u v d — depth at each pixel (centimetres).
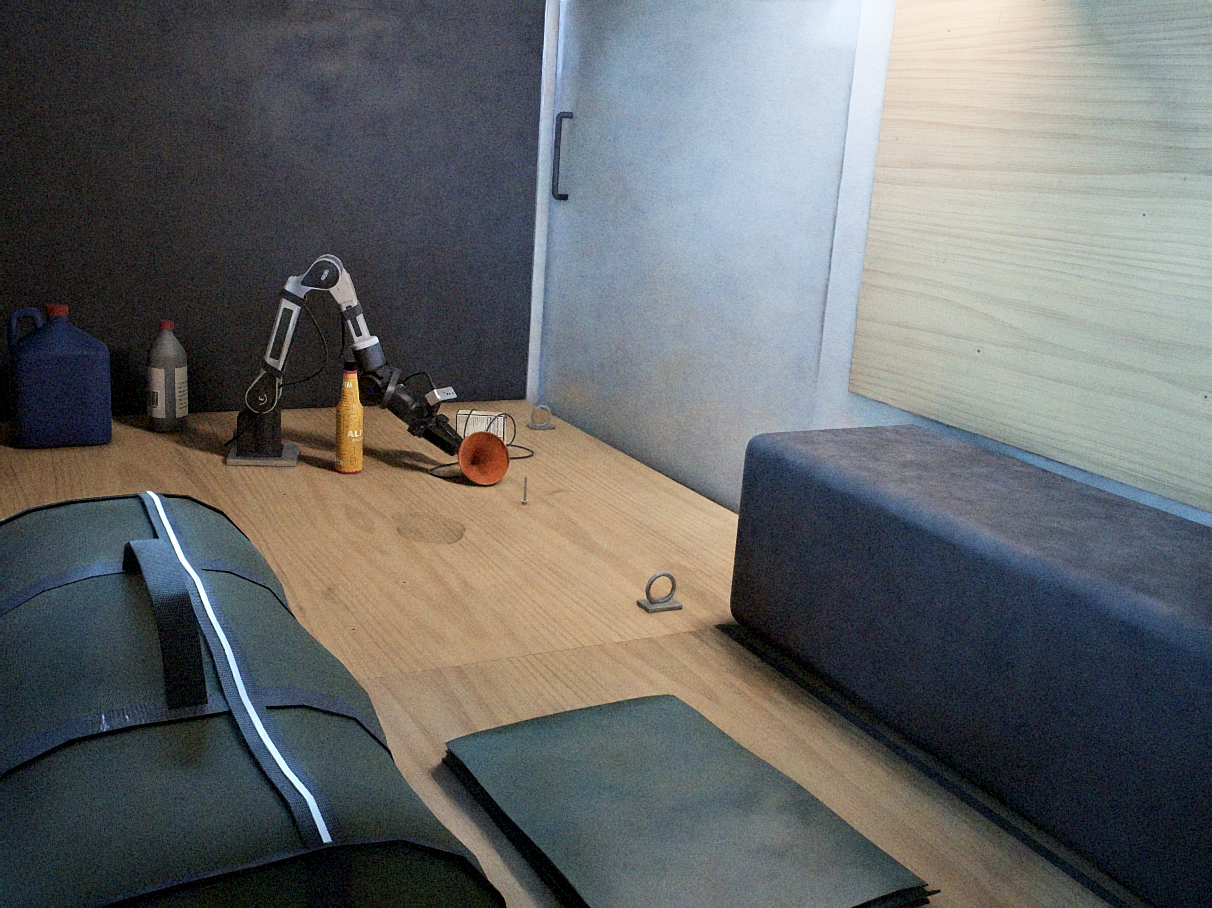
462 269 306.4
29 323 263.9
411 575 192.5
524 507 231.3
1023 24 165.6
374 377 248.1
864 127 197.5
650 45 265.0
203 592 95.6
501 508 229.7
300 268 287.7
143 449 251.8
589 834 118.8
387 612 177.3
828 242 214.5
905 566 145.5
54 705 79.0
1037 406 167.3
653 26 263.4
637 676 162.1
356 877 63.8
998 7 169.4
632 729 140.6
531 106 303.6
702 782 130.8
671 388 265.5
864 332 198.7
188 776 71.3
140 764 72.9
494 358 316.9
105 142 261.5
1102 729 121.0
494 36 294.6
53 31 251.6
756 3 229.4
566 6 299.7
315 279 239.9
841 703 158.5
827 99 212.5
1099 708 121.2
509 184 306.3
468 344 312.5
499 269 311.0
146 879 60.8
